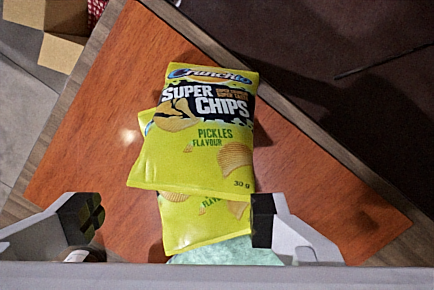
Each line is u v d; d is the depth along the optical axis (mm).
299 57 539
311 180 336
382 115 569
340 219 353
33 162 356
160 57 294
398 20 503
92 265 64
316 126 314
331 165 327
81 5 811
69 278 60
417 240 361
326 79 550
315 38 524
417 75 536
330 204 346
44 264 65
